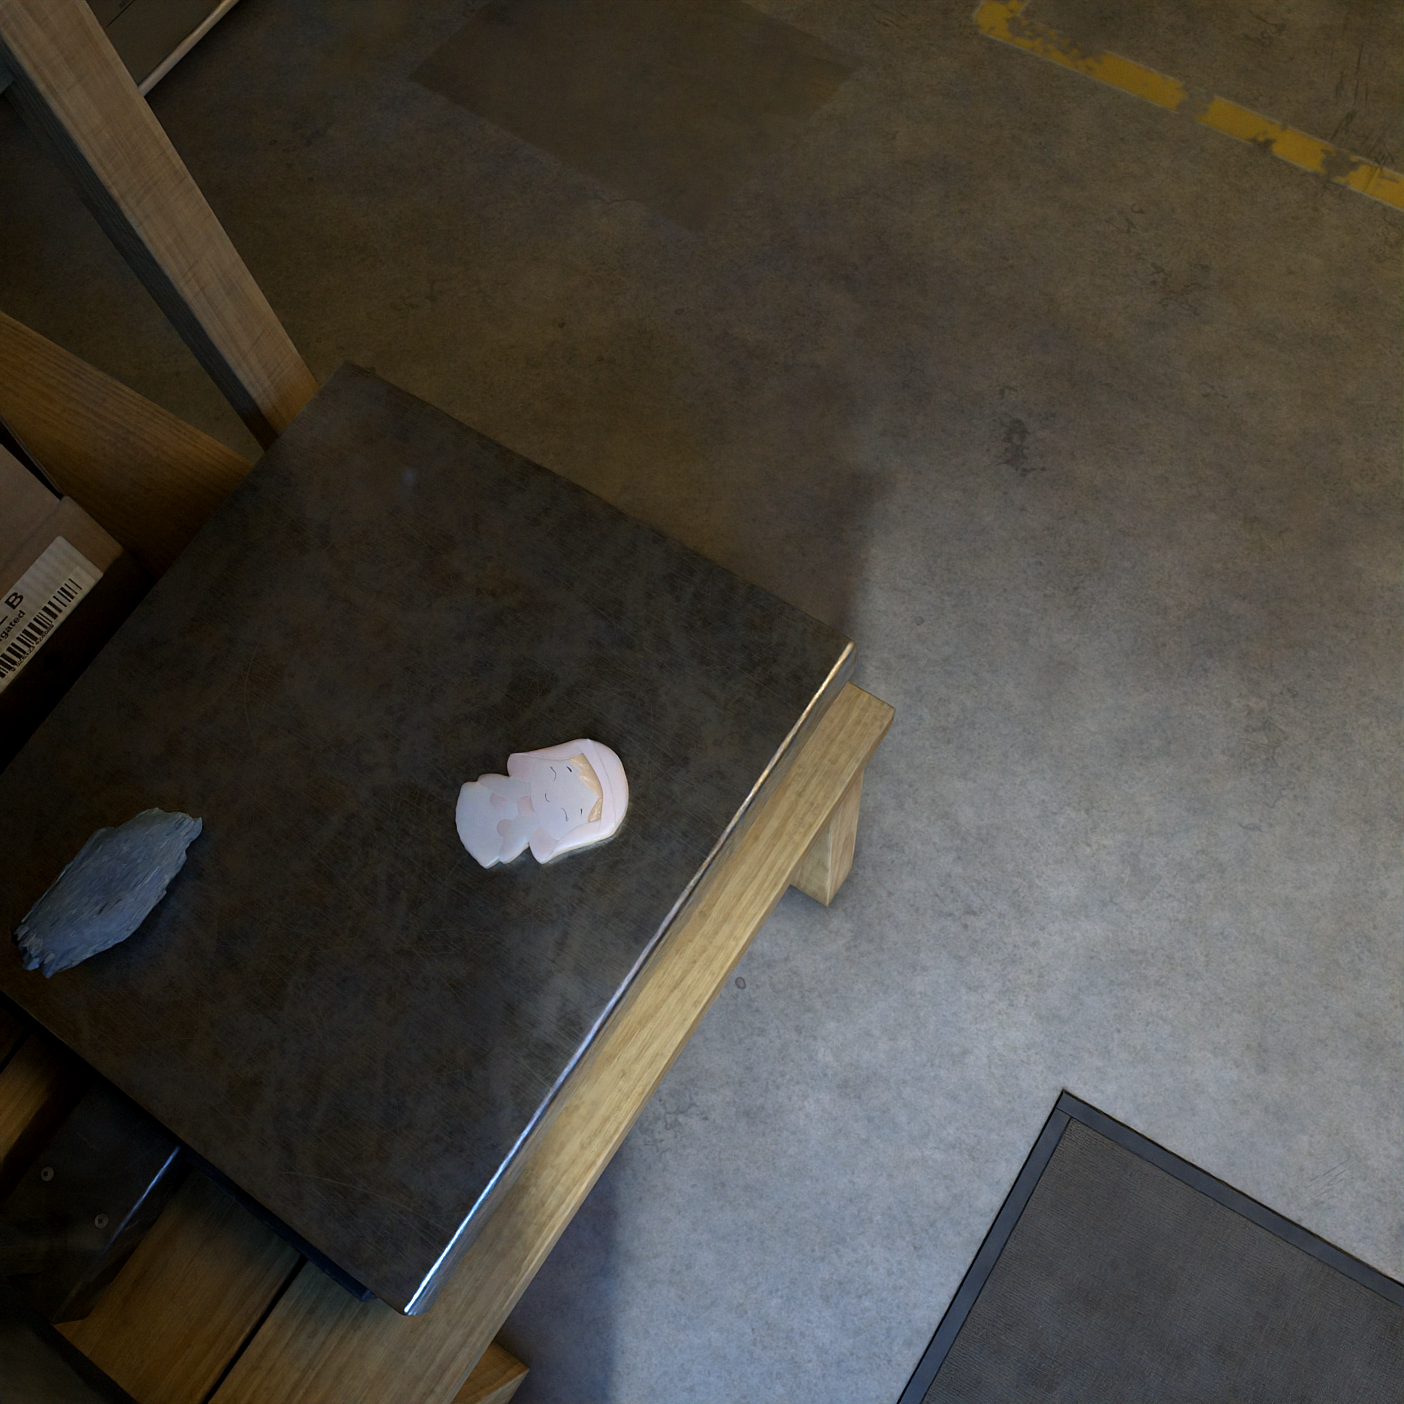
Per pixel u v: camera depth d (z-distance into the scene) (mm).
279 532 830
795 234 1453
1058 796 1208
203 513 1159
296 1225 684
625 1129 765
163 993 733
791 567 1312
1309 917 1150
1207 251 1401
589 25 1592
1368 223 1397
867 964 1171
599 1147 754
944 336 1390
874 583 1298
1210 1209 1071
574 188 1503
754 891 798
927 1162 1109
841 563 1308
